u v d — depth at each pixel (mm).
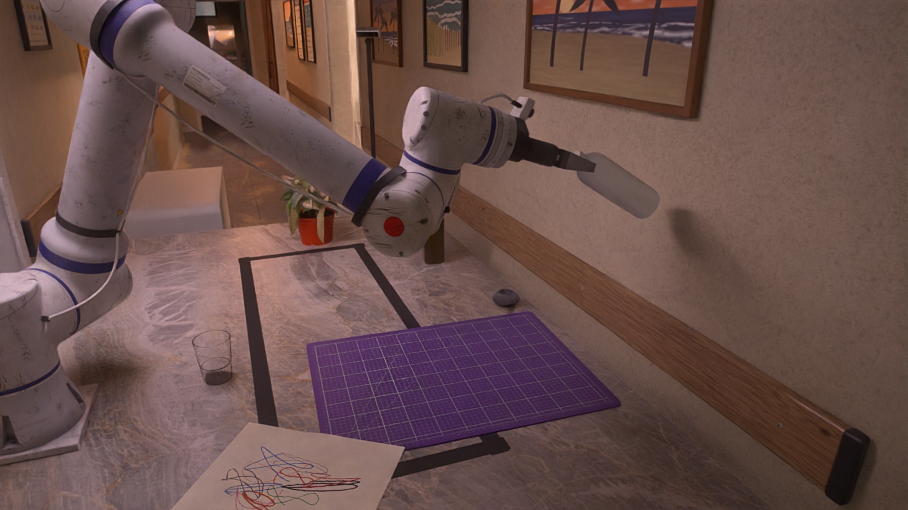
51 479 971
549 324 1504
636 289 1300
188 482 970
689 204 1111
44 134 2188
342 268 1868
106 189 1055
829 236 847
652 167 1197
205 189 2594
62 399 1068
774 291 952
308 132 822
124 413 1148
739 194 995
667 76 1105
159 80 822
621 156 1288
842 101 801
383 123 3210
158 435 1085
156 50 800
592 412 1152
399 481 975
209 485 963
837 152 818
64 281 1095
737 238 1012
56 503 920
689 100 1046
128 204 1091
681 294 1164
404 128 946
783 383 958
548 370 1292
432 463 1016
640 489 954
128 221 2271
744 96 957
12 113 1878
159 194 2518
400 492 951
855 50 773
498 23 1759
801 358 919
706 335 1113
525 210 1756
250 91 816
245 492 949
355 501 931
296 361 1336
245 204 5565
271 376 1277
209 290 1709
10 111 1863
